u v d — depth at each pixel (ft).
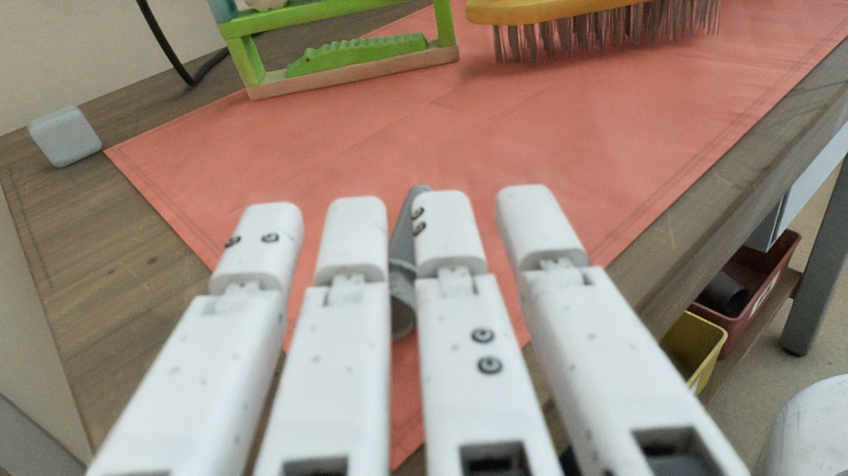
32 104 1.294
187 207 0.793
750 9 0.999
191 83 1.237
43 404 1.575
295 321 0.552
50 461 1.627
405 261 0.508
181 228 0.747
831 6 0.939
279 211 0.378
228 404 0.222
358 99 1.007
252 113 1.053
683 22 0.921
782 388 2.936
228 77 1.288
